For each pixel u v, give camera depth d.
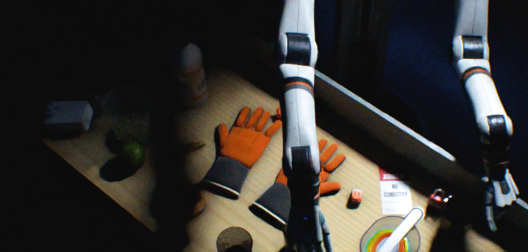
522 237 1.900
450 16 3.460
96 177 2.033
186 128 2.113
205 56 2.252
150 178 2.027
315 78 2.064
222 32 2.236
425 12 3.476
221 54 2.254
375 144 2.068
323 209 1.963
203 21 2.268
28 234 2.902
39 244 2.877
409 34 3.405
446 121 3.141
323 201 1.976
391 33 3.410
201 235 1.931
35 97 3.267
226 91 2.179
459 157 3.044
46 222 2.929
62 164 2.282
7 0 3.597
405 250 1.797
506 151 1.724
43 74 3.336
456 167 1.897
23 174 3.053
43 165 3.074
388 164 2.030
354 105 2.024
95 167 2.050
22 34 3.471
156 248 2.661
